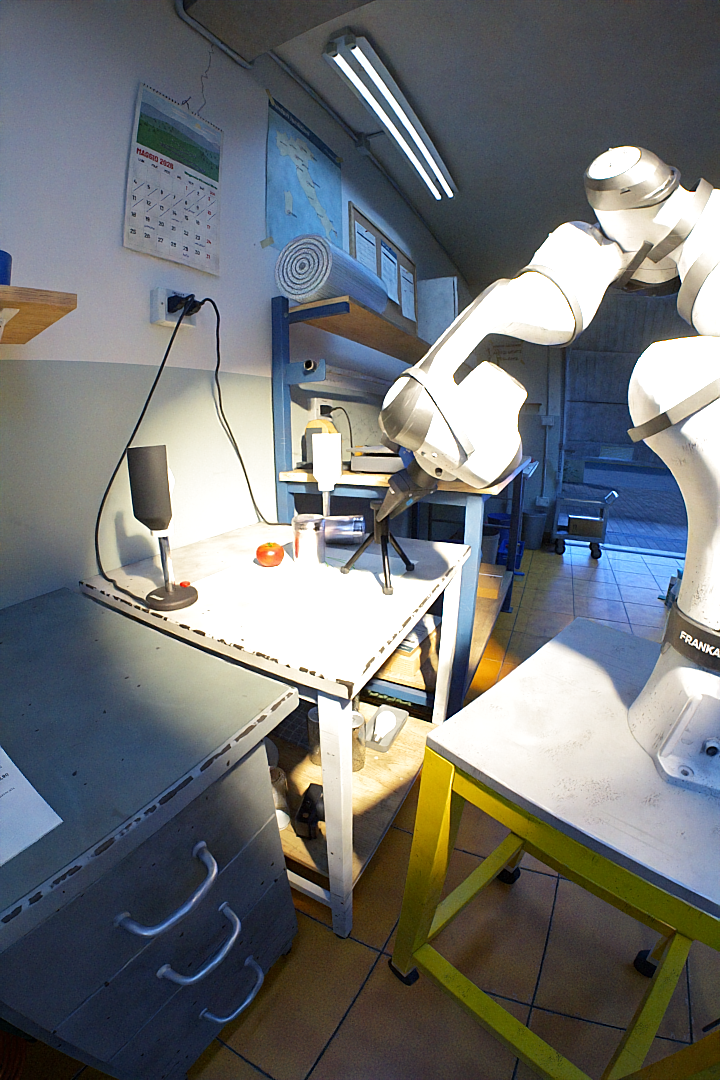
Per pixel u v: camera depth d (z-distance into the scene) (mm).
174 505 961
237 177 921
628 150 286
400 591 697
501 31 730
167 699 403
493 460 450
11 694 378
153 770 303
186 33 607
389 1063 389
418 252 2192
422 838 409
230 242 963
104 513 793
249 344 1106
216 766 327
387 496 668
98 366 725
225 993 390
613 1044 343
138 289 764
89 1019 204
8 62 346
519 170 1565
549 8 600
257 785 433
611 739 335
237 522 1169
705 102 757
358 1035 444
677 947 380
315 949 627
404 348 1721
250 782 421
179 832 325
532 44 758
